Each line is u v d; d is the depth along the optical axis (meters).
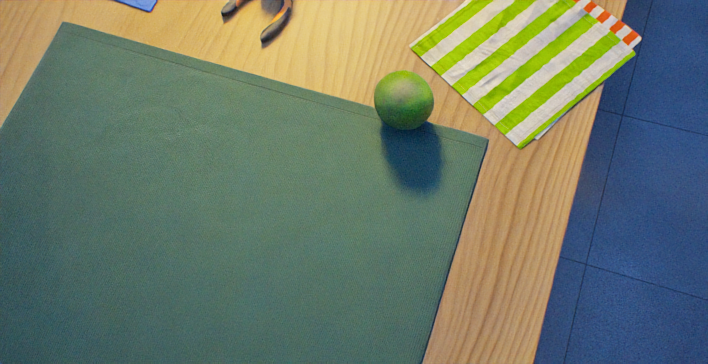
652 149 1.715
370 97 0.836
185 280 0.757
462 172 0.791
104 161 0.811
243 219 0.780
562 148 0.803
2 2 0.899
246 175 0.799
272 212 0.782
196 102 0.835
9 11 0.894
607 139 1.728
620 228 1.646
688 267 1.608
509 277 0.751
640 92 1.771
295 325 0.736
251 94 0.837
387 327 0.732
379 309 0.739
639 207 1.663
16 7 0.896
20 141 0.824
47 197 0.798
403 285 0.747
